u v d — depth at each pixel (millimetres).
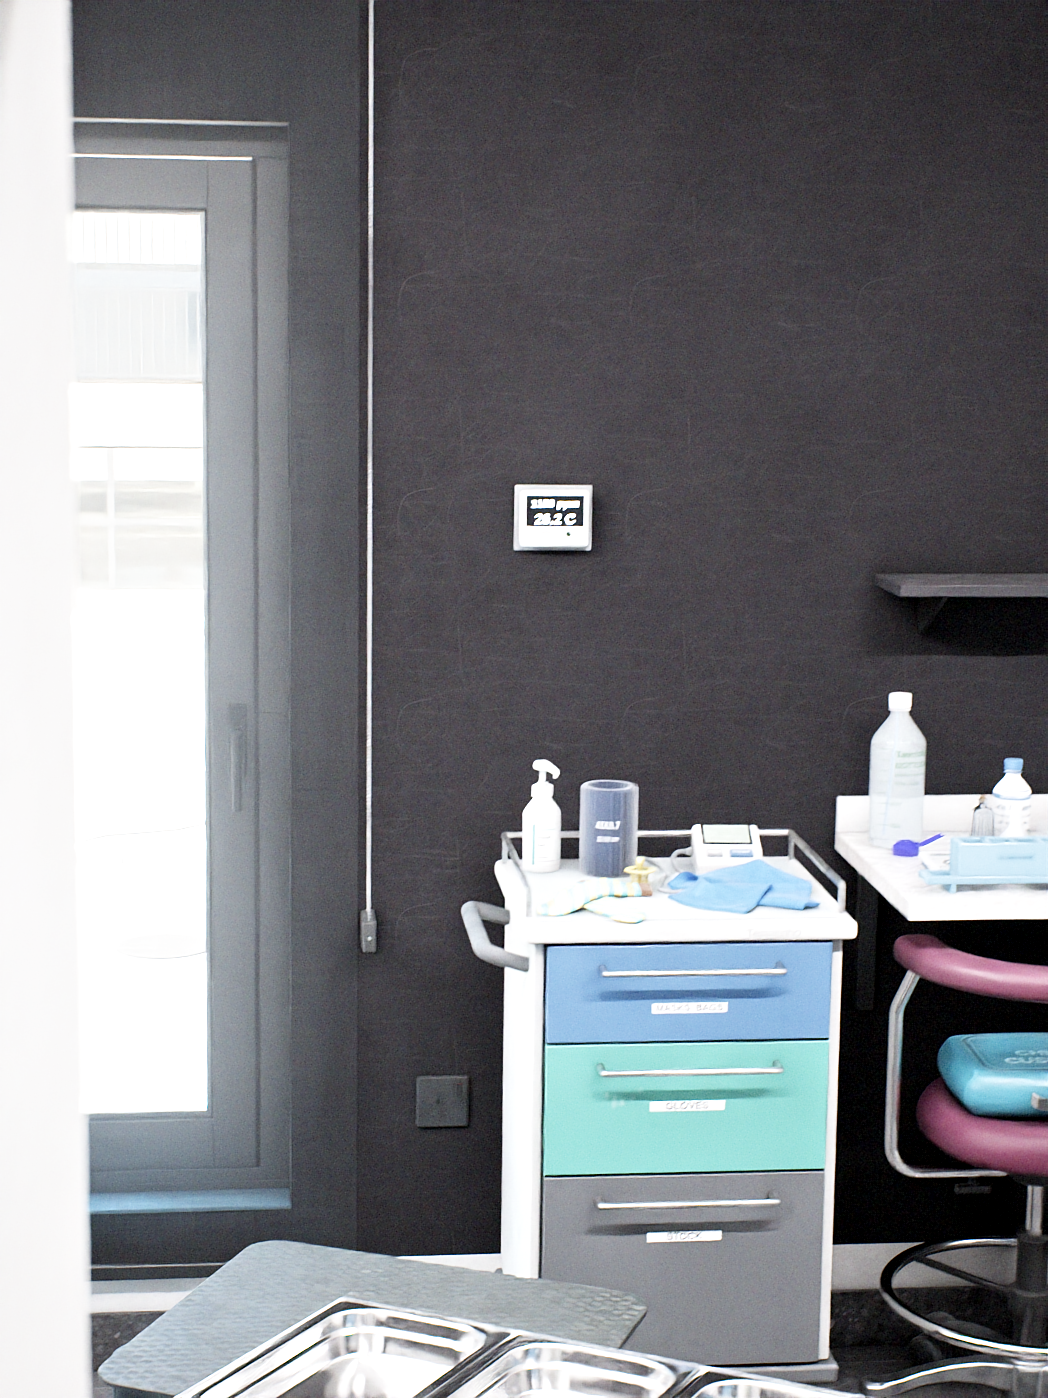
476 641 4044
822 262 4006
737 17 3930
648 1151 3677
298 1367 2227
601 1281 3701
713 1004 3651
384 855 4084
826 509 4071
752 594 4080
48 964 741
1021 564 4121
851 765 4144
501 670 4056
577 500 3995
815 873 4168
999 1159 3731
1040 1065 3802
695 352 4007
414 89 3895
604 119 3933
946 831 4170
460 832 4091
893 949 4203
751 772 4128
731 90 3947
